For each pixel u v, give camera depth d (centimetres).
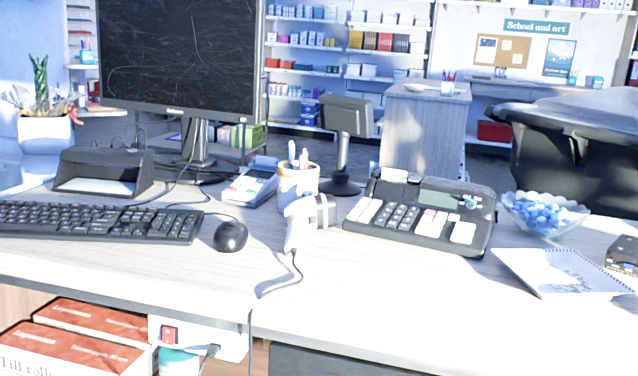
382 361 77.4
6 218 96.8
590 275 92.6
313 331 77.3
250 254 94.1
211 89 126.0
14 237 92.7
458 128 348.9
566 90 551.5
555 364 69.7
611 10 545.8
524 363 70.7
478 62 616.7
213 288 81.4
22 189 118.0
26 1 291.2
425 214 109.3
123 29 127.9
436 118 350.7
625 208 186.6
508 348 71.4
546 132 210.1
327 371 79.8
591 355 71.3
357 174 508.6
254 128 504.7
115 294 84.4
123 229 97.3
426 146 357.1
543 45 596.3
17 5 287.8
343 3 632.6
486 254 101.7
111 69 131.5
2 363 108.0
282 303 78.5
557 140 207.4
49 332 111.9
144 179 120.8
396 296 83.1
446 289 86.6
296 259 93.5
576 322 79.4
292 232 96.3
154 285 82.1
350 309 78.3
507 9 595.7
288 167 118.0
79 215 99.8
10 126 299.8
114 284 83.9
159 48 126.7
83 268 84.7
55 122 144.2
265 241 100.1
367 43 607.3
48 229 93.9
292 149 116.5
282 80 675.3
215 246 94.0
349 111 124.8
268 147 589.9
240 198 116.7
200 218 104.3
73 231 94.2
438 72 631.1
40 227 94.1
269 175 125.7
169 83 128.4
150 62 128.3
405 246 102.6
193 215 103.5
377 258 96.3
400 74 606.8
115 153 120.1
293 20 618.5
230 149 500.8
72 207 103.5
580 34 584.6
